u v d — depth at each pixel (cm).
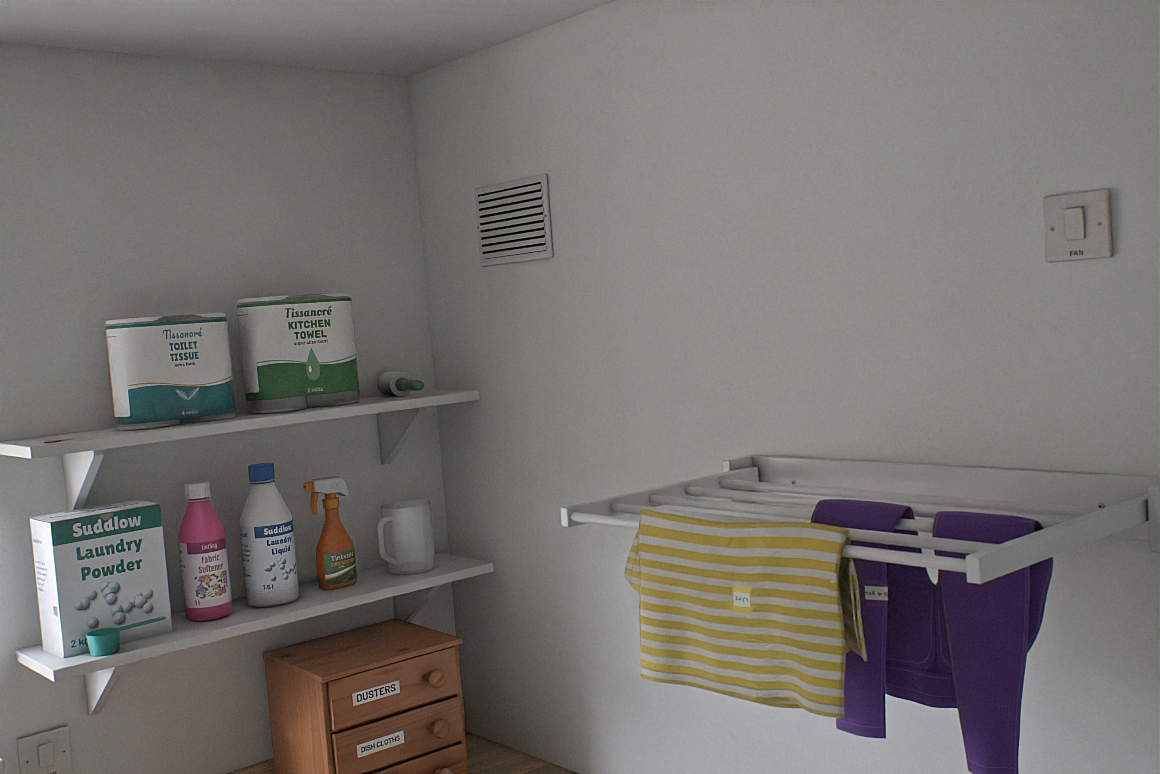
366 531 259.8
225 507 238.9
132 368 212.2
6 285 212.7
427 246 268.1
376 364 261.5
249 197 242.4
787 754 201.8
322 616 252.8
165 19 205.0
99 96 223.2
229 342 239.5
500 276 248.8
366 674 225.4
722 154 199.4
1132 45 147.7
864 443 183.5
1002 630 135.6
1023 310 161.7
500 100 242.9
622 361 223.0
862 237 180.0
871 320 180.3
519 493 251.3
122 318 225.8
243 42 224.8
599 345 227.5
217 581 222.7
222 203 238.7
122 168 225.9
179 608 232.8
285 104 247.6
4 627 212.4
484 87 246.5
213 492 237.3
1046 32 155.6
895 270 176.2
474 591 267.6
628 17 212.9
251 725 242.5
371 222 260.8
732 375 202.6
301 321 232.6
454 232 259.7
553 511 243.2
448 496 271.7
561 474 240.1
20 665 214.1
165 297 231.1
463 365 262.1
